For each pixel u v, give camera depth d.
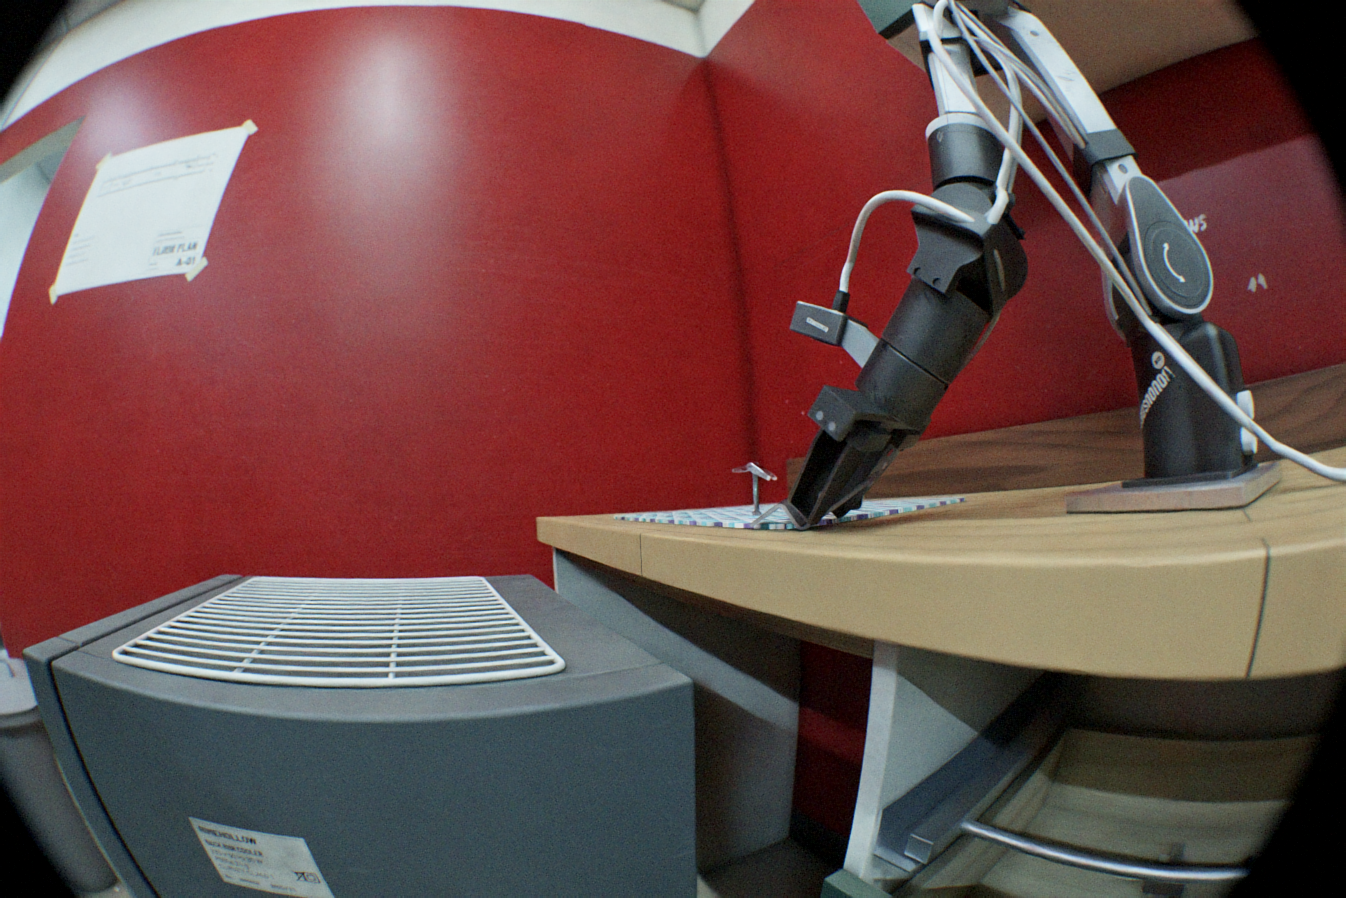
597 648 0.338
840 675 0.875
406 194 0.878
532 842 0.212
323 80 0.777
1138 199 0.145
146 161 0.535
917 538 0.228
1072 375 0.481
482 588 0.551
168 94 0.531
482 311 0.935
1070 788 0.308
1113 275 0.160
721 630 0.905
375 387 0.829
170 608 0.278
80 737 0.078
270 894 0.123
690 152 1.214
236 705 0.158
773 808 0.916
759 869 0.807
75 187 0.388
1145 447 0.182
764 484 1.137
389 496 0.822
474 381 0.916
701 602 0.412
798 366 1.027
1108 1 0.155
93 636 0.146
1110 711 0.330
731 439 1.150
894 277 0.774
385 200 0.856
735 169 1.208
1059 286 0.484
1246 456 0.107
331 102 0.792
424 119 0.900
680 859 0.248
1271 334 0.168
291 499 0.734
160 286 0.600
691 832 0.255
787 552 0.248
